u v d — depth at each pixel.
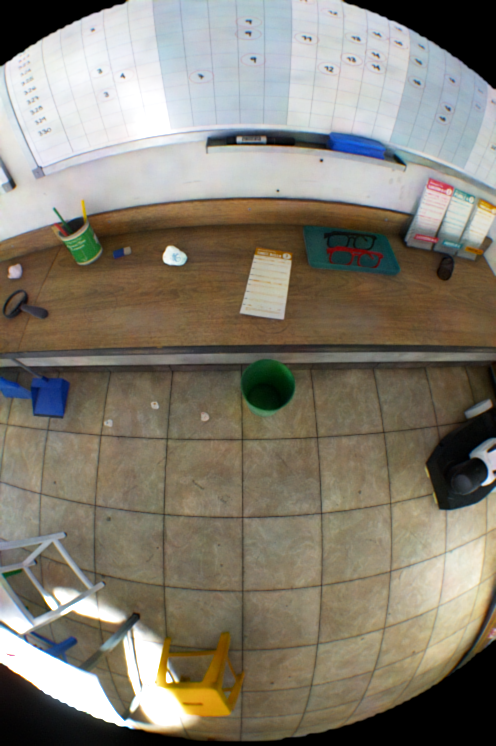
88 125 0.332
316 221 0.583
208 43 0.211
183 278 0.533
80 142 0.363
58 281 0.554
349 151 0.364
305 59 0.235
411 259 0.554
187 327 0.484
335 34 0.165
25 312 0.522
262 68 0.262
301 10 0.118
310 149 0.367
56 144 0.350
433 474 1.113
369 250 0.558
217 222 0.595
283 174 0.487
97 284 0.540
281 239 0.575
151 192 0.522
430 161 0.372
